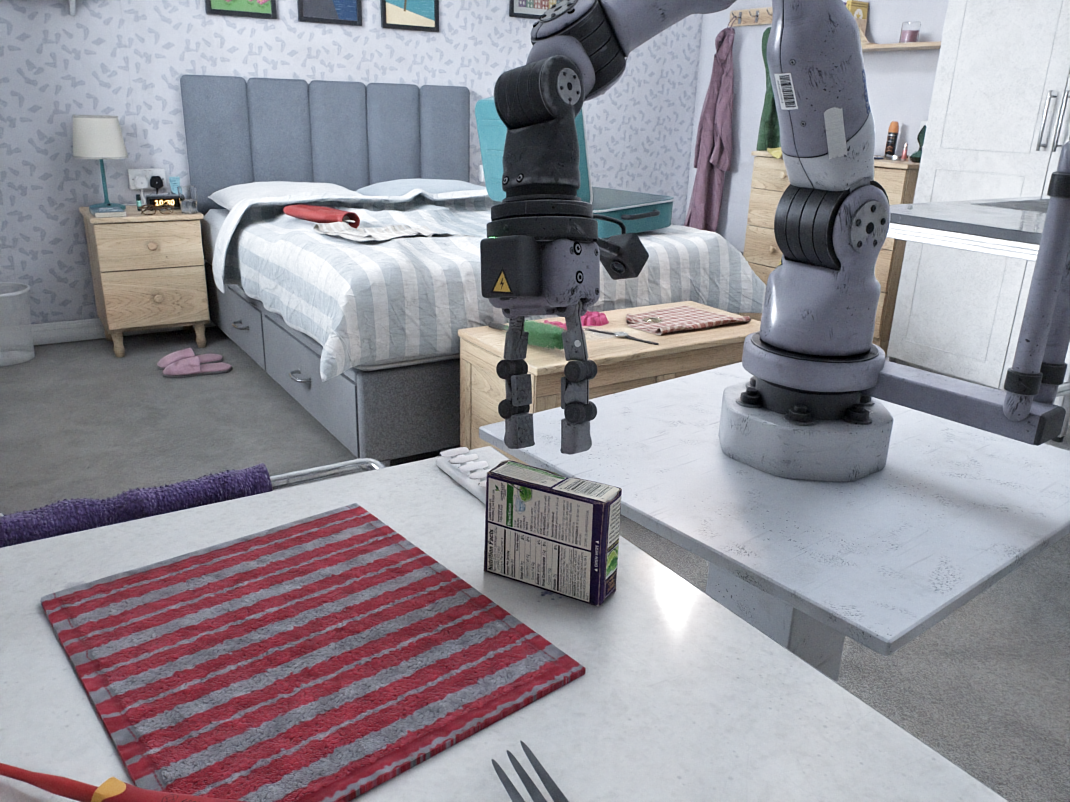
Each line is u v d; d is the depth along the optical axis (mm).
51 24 3363
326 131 3968
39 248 3564
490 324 2357
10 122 3384
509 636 493
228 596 523
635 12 540
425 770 398
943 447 799
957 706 1612
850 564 587
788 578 566
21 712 427
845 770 407
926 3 3889
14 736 411
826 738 427
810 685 466
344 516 627
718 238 2895
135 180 3643
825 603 539
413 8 4100
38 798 376
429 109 4210
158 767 389
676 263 2792
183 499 672
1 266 3510
